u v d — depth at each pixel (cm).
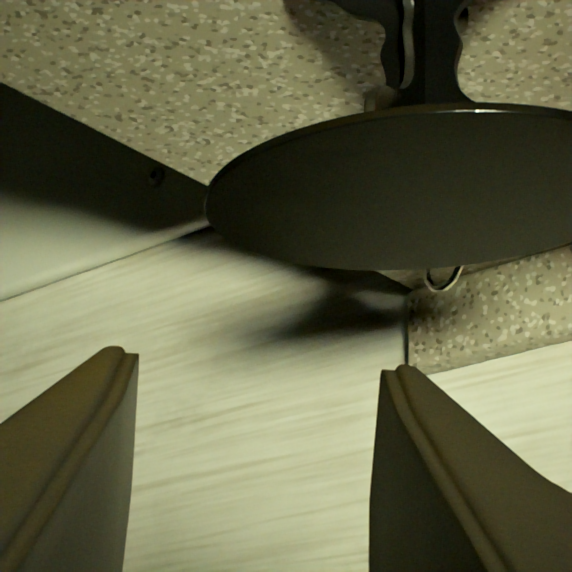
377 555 10.6
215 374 79.5
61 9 48.8
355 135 37.8
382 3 44.0
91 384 9.9
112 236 87.1
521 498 8.2
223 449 77.3
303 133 37.9
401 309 72.4
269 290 78.9
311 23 49.2
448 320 67.9
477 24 49.1
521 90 53.0
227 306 80.6
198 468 78.1
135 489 80.8
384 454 10.6
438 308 68.5
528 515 7.9
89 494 8.8
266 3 48.2
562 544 7.5
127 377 10.4
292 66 51.8
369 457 70.7
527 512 7.9
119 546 10.5
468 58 51.1
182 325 82.5
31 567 7.1
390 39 43.4
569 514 7.9
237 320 79.7
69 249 89.5
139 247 85.8
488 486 8.3
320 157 38.9
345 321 74.5
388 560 10.0
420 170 39.5
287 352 76.5
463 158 38.8
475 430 9.5
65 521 8.0
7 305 94.1
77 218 89.9
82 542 8.6
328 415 73.3
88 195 89.9
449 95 41.9
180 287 83.7
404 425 9.7
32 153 95.4
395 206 41.5
